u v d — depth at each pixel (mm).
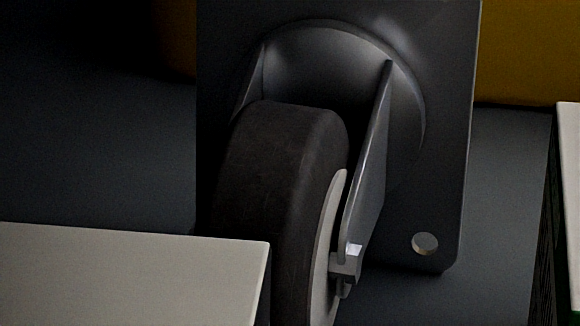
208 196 379
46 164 527
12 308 309
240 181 379
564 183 382
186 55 577
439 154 457
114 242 332
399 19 440
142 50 608
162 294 315
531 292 448
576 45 557
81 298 313
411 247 473
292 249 374
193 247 331
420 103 443
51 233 334
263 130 389
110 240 333
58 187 514
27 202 505
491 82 568
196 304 313
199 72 463
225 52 458
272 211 375
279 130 389
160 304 312
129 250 329
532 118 568
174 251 330
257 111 397
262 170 380
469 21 436
